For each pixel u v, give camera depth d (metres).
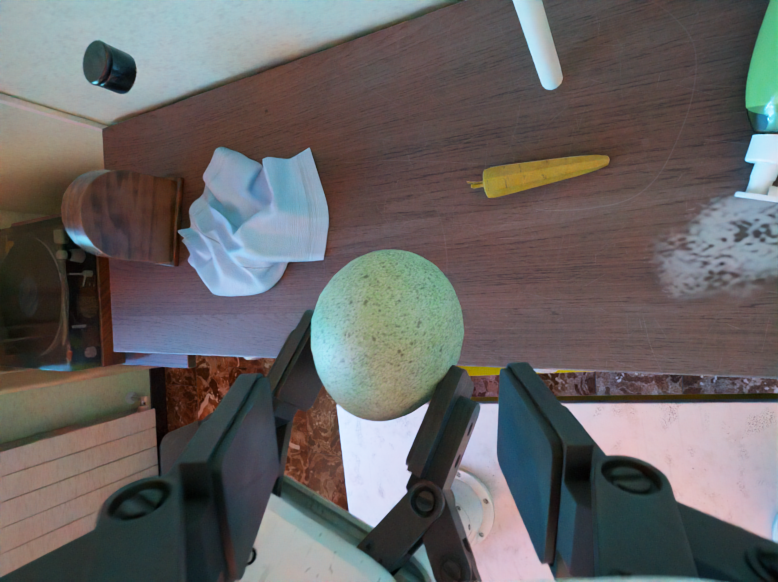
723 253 0.386
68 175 1.131
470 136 0.487
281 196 0.567
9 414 1.500
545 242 0.454
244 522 0.093
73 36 0.543
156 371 1.971
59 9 0.492
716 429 0.550
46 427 1.596
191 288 0.701
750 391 1.038
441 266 0.507
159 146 0.727
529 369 0.112
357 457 0.795
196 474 0.080
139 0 0.484
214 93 0.665
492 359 0.483
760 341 0.377
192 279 0.700
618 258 0.424
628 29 0.415
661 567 0.058
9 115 0.760
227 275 0.620
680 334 0.403
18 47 0.561
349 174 0.560
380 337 0.141
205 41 0.567
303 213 0.569
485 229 0.482
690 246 0.397
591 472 0.085
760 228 0.374
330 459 1.600
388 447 0.765
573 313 0.444
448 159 0.499
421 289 0.145
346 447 0.805
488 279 0.483
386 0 0.503
